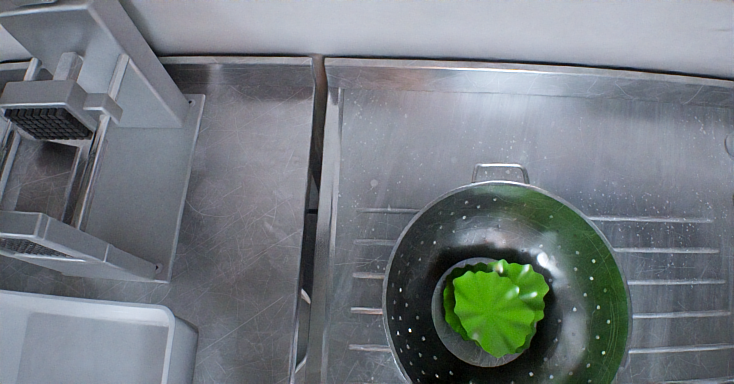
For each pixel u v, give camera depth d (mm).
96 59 508
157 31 646
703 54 629
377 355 575
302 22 624
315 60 708
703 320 581
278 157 674
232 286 603
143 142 675
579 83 676
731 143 675
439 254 594
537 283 563
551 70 656
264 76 696
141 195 643
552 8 573
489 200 558
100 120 465
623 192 653
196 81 714
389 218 643
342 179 666
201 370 563
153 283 605
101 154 491
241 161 672
